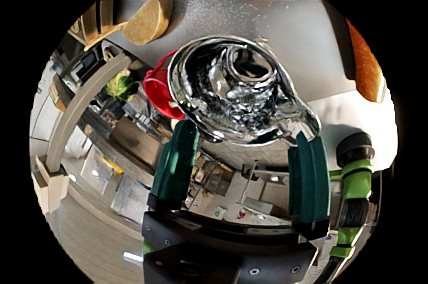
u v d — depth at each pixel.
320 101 0.139
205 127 0.102
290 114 0.052
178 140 0.079
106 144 0.200
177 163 0.078
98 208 0.950
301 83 0.091
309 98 0.099
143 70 0.307
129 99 0.404
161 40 0.112
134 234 1.227
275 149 1.240
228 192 2.674
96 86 0.136
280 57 0.081
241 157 2.046
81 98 0.102
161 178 0.066
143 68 0.296
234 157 2.233
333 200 0.662
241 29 0.070
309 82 0.082
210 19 0.068
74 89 0.607
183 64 0.051
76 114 0.104
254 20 0.053
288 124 0.053
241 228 0.055
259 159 1.731
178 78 0.062
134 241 1.098
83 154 1.862
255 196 1.987
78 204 0.578
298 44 0.052
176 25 0.082
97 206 0.966
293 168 0.056
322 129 0.185
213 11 0.055
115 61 0.151
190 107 0.090
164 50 0.133
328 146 0.205
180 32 0.094
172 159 0.072
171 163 0.071
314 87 0.081
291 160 0.059
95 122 0.246
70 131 0.097
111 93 0.310
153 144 0.375
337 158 0.165
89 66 0.601
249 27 0.064
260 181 2.138
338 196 0.614
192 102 0.089
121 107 2.203
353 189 0.070
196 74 0.074
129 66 0.302
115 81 0.267
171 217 0.054
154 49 0.134
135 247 0.951
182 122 0.088
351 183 0.083
